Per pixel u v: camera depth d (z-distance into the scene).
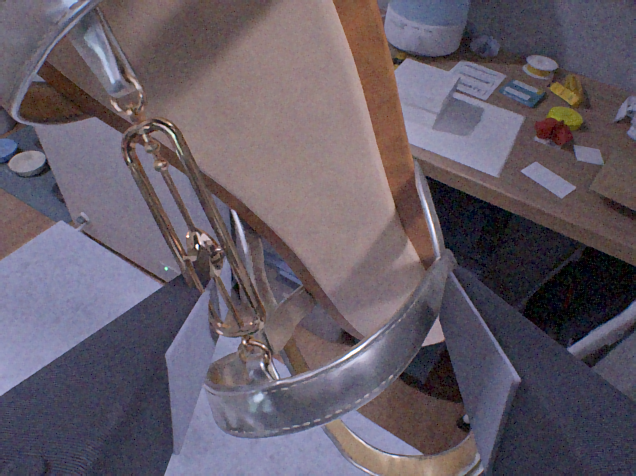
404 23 0.990
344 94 0.115
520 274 1.494
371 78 0.115
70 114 0.124
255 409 0.097
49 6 0.072
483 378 0.087
